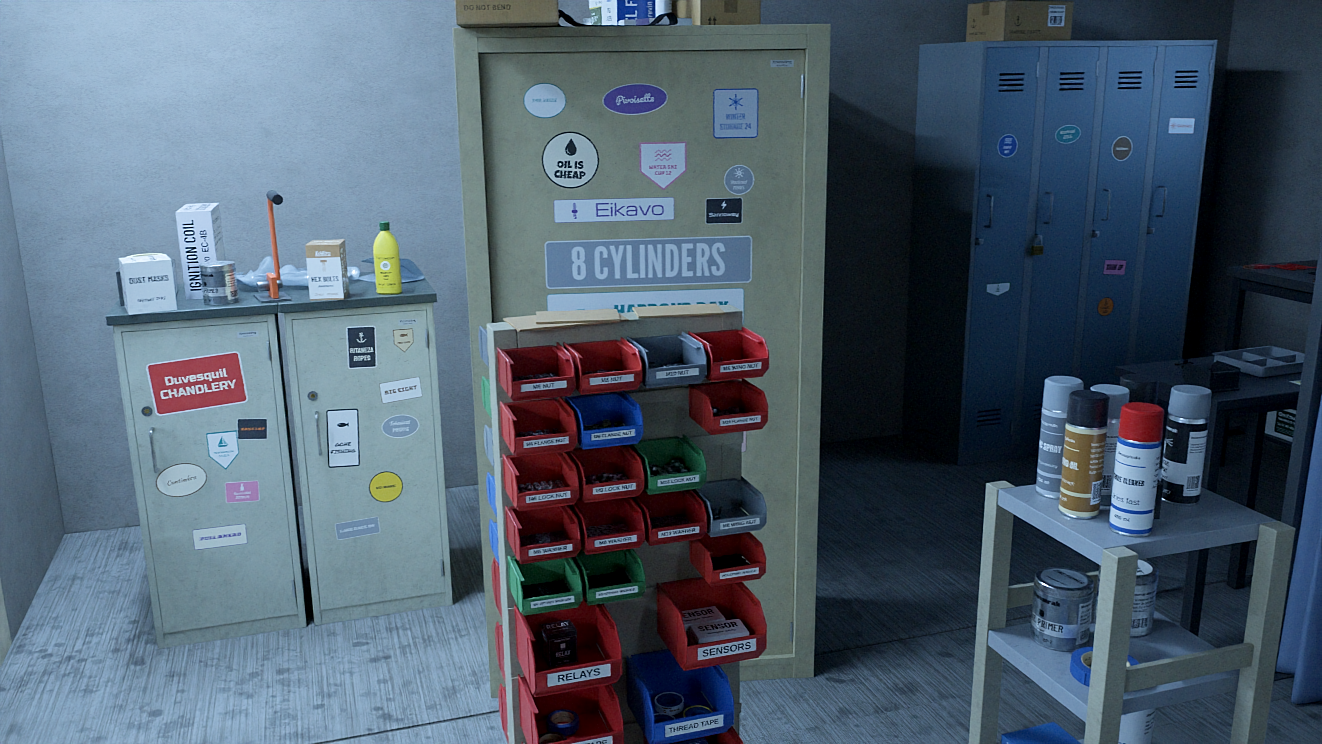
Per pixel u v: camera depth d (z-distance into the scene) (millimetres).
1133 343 5204
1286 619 3239
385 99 4413
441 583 3764
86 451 4392
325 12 4270
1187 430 1886
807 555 3205
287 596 3613
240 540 3522
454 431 4828
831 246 5163
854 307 5277
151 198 4243
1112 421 1890
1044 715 3095
